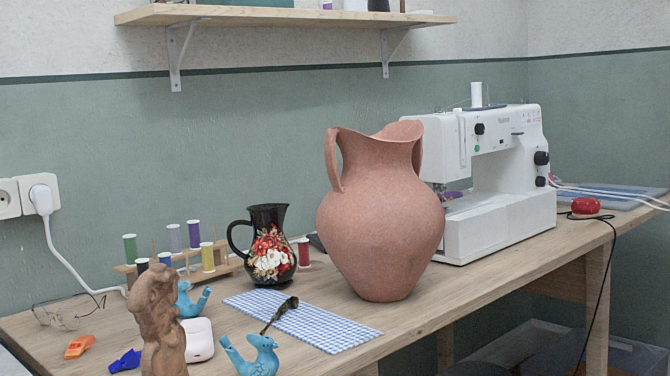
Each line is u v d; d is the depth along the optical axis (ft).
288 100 4.937
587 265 4.949
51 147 3.715
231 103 4.572
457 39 6.397
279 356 2.780
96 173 3.919
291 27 4.869
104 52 3.891
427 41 6.066
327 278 3.858
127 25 3.952
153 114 4.154
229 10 3.853
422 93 6.075
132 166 4.081
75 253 3.866
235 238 4.692
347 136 3.209
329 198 3.331
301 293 3.611
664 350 6.392
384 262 3.174
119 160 4.017
